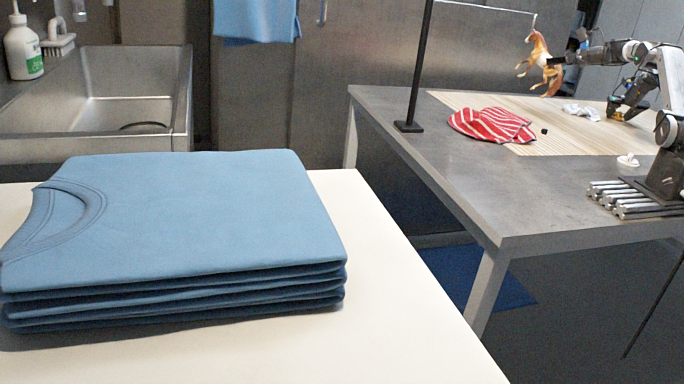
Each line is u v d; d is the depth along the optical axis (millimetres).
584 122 1417
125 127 1148
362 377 385
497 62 1758
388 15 1537
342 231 594
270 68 1551
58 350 365
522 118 1300
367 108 1301
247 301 422
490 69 1764
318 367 390
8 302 363
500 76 1794
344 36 1530
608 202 842
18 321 353
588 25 3161
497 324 1598
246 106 1593
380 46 1586
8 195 576
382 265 537
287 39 1404
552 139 1204
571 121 1404
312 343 415
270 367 384
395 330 442
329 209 642
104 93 1325
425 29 1009
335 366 393
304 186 560
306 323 438
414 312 468
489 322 1604
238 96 1566
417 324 452
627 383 1378
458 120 1227
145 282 388
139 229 447
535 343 1523
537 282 1849
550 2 1738
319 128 1675
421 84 1708
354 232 595
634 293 1834
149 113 1258
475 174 926
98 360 363
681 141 808
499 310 1665
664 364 1465
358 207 655
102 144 672
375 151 1795
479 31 1667
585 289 1832
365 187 714
